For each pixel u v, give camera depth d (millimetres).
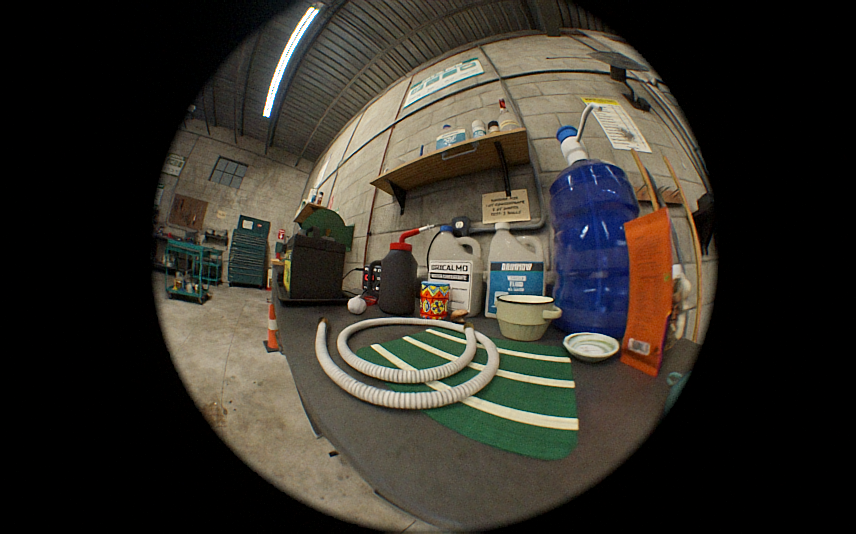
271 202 2942
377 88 1929
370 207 1131
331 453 204
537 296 317
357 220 1213
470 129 750
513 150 500
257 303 1643
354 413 74
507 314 261
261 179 2529
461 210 709
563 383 97
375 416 77
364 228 1128
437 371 140
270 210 2944
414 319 340
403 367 161
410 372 133
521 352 194
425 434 65
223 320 665
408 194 917
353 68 1342
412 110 1132
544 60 453
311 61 875
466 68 868
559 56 365
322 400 75
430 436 64
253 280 2242
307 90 1455
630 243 101
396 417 81
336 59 1053
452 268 467
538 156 532
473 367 167
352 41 799
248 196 2260
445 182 782
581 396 68
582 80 325
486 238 627
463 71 879
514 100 609
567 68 344
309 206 1699
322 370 117
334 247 435
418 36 913
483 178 670
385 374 127
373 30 688
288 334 161
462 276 445
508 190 593
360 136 1714
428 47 1134
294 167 3409
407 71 1618
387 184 852
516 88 599
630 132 224
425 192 845
